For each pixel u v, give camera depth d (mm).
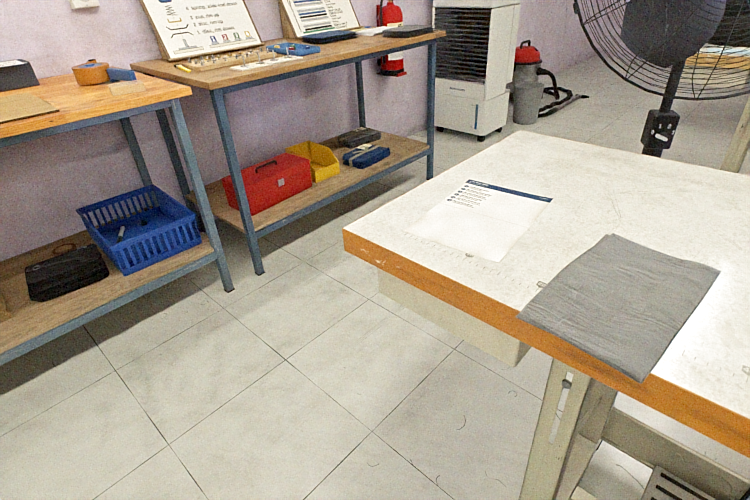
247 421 1244
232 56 1689
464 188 736
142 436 1219
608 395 997
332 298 1691
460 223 639
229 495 1070
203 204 1537
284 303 1678
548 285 506
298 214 1885
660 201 668
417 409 1252
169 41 1705
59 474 1136
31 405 1326
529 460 712
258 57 1567
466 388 1306
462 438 1170
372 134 2528
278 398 1307
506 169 796
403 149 2420
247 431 1217
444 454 1134
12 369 1454
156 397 1330
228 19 1869
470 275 533
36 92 1358
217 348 1493
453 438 1171
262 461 1141
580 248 571
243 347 1491
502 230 617
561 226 620
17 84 1408
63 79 1520
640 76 4475
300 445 1174
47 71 1568
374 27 2393
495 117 3028
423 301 619
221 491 1079
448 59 3124
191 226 1614
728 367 399
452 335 1494
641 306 467
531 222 632
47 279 1392
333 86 2559
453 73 2948
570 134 3119
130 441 1207
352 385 1335
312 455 1148
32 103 1203
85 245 1697
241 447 1177
